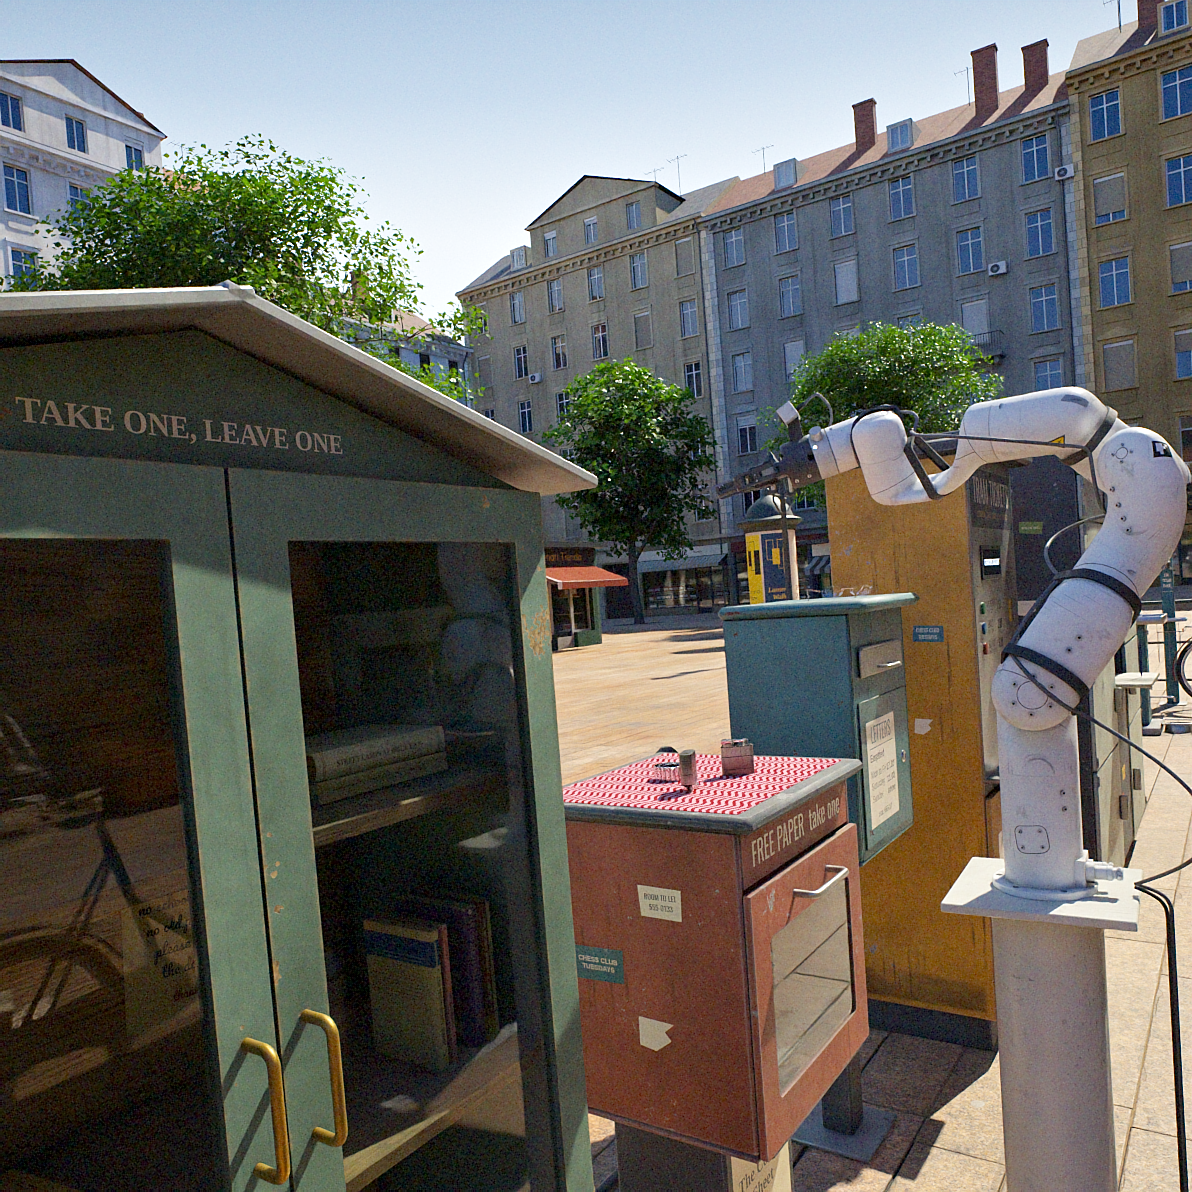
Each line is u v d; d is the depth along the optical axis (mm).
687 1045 1439
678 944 1435
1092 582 1097
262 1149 732
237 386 769
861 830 2072
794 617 2119
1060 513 3276
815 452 1475
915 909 2753
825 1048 1575
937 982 2732
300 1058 764
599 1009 1530
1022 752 1199
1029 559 3344
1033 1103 1200
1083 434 1207
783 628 2133
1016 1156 1230
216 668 717
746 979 1377
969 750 2634
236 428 767
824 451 1471
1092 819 3290
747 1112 1388
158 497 684
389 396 861
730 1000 1391
